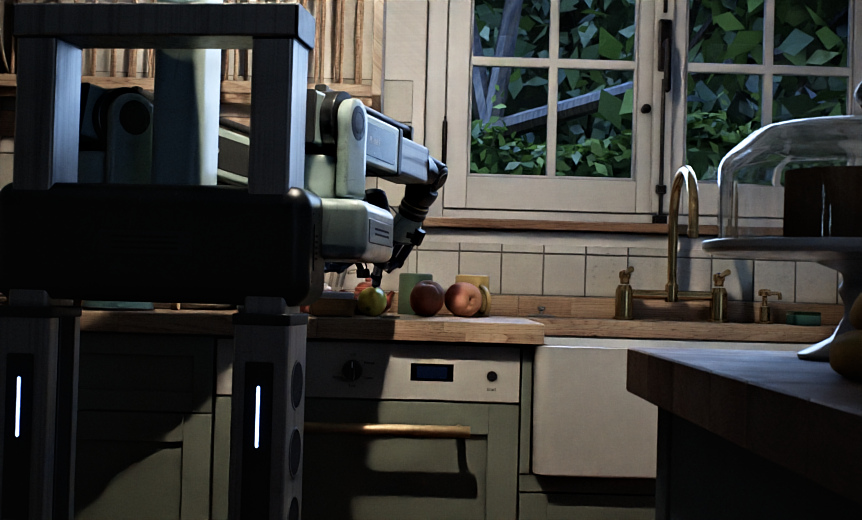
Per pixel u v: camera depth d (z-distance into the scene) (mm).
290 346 1802
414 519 2520
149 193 1834
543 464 2490
